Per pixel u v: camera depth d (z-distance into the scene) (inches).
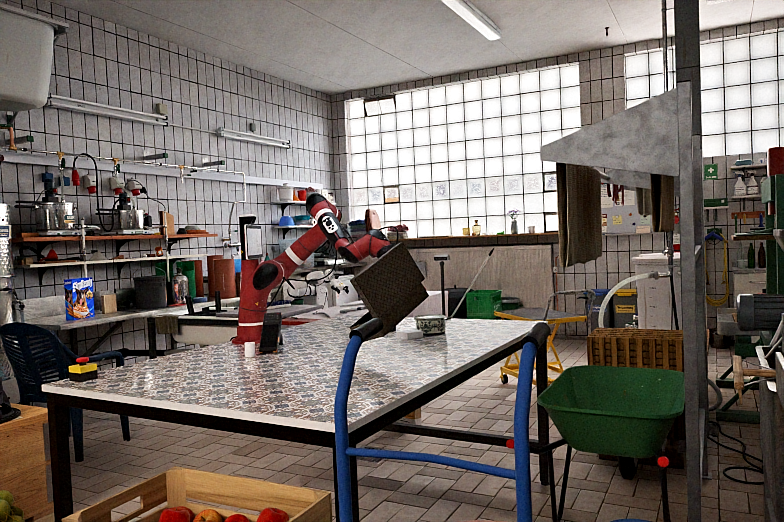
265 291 115.35
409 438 160.10
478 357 93.08
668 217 105.15
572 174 98.04
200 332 192.53
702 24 253.76
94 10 211.37
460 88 319.52
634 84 281.09
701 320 126.19
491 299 269.16
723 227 263.21
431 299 224.59
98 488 135.47
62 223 191.62
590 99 285.36
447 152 324.78
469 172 319.67
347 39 253.52
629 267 281.49
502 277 304.23
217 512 62.60
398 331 113.62
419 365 88.81
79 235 197.75
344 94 345.78
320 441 63.89
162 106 240.16
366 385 78.09
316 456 149.71
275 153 304.76
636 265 186.17
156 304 209.73
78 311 186.27
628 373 129.31
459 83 319.20
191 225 254.85
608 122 82.86
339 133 348.63
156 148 239.74
